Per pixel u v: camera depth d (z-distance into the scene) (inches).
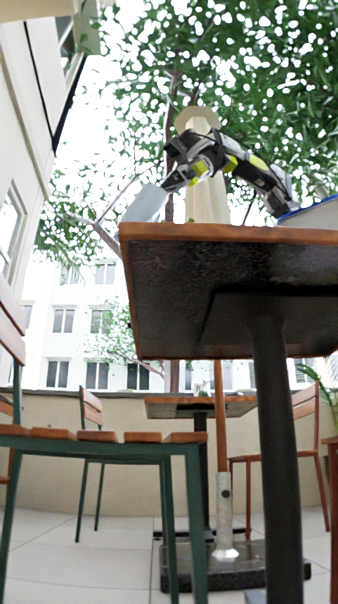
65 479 104.27
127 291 26.52
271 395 27.19
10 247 138.41
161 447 19.94
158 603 30.63
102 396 116.32
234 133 257.73
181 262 23.44
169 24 153.22
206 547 48.09
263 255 22.66
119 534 70.10
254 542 49.33
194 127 79.45
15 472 30.90
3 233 137.57
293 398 83.83
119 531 73.75
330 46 147.95
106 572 41.48
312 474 106.77
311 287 26.55
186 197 69.56
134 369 722.86
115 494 102.98
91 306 777.81
